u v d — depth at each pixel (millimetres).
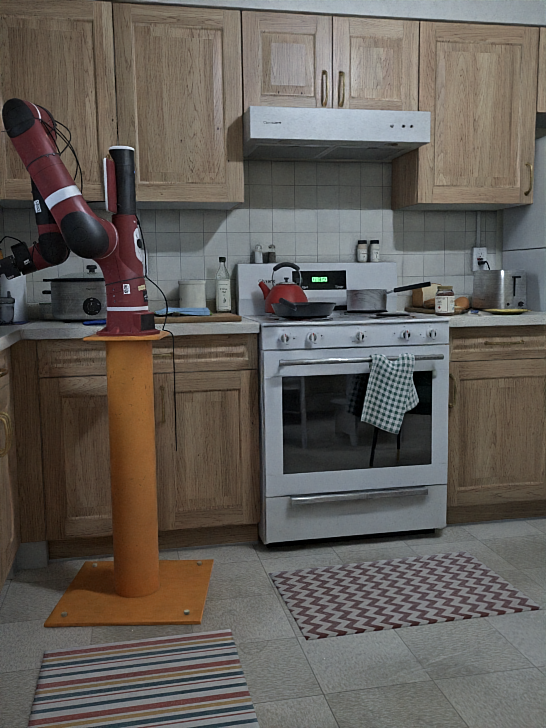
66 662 2055
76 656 2086
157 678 1965
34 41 2776
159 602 2403
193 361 2754
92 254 2184
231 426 2814
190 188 2952
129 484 2396
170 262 3279
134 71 2862
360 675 1976
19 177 2823
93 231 2155
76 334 2617
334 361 2726
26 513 2687
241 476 2842
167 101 2898
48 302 3098
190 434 2782
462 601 2399
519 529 3080
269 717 1795
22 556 2723
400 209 3436
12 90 2779
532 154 3239
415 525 2939
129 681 1953
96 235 2161
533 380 3061
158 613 2325
